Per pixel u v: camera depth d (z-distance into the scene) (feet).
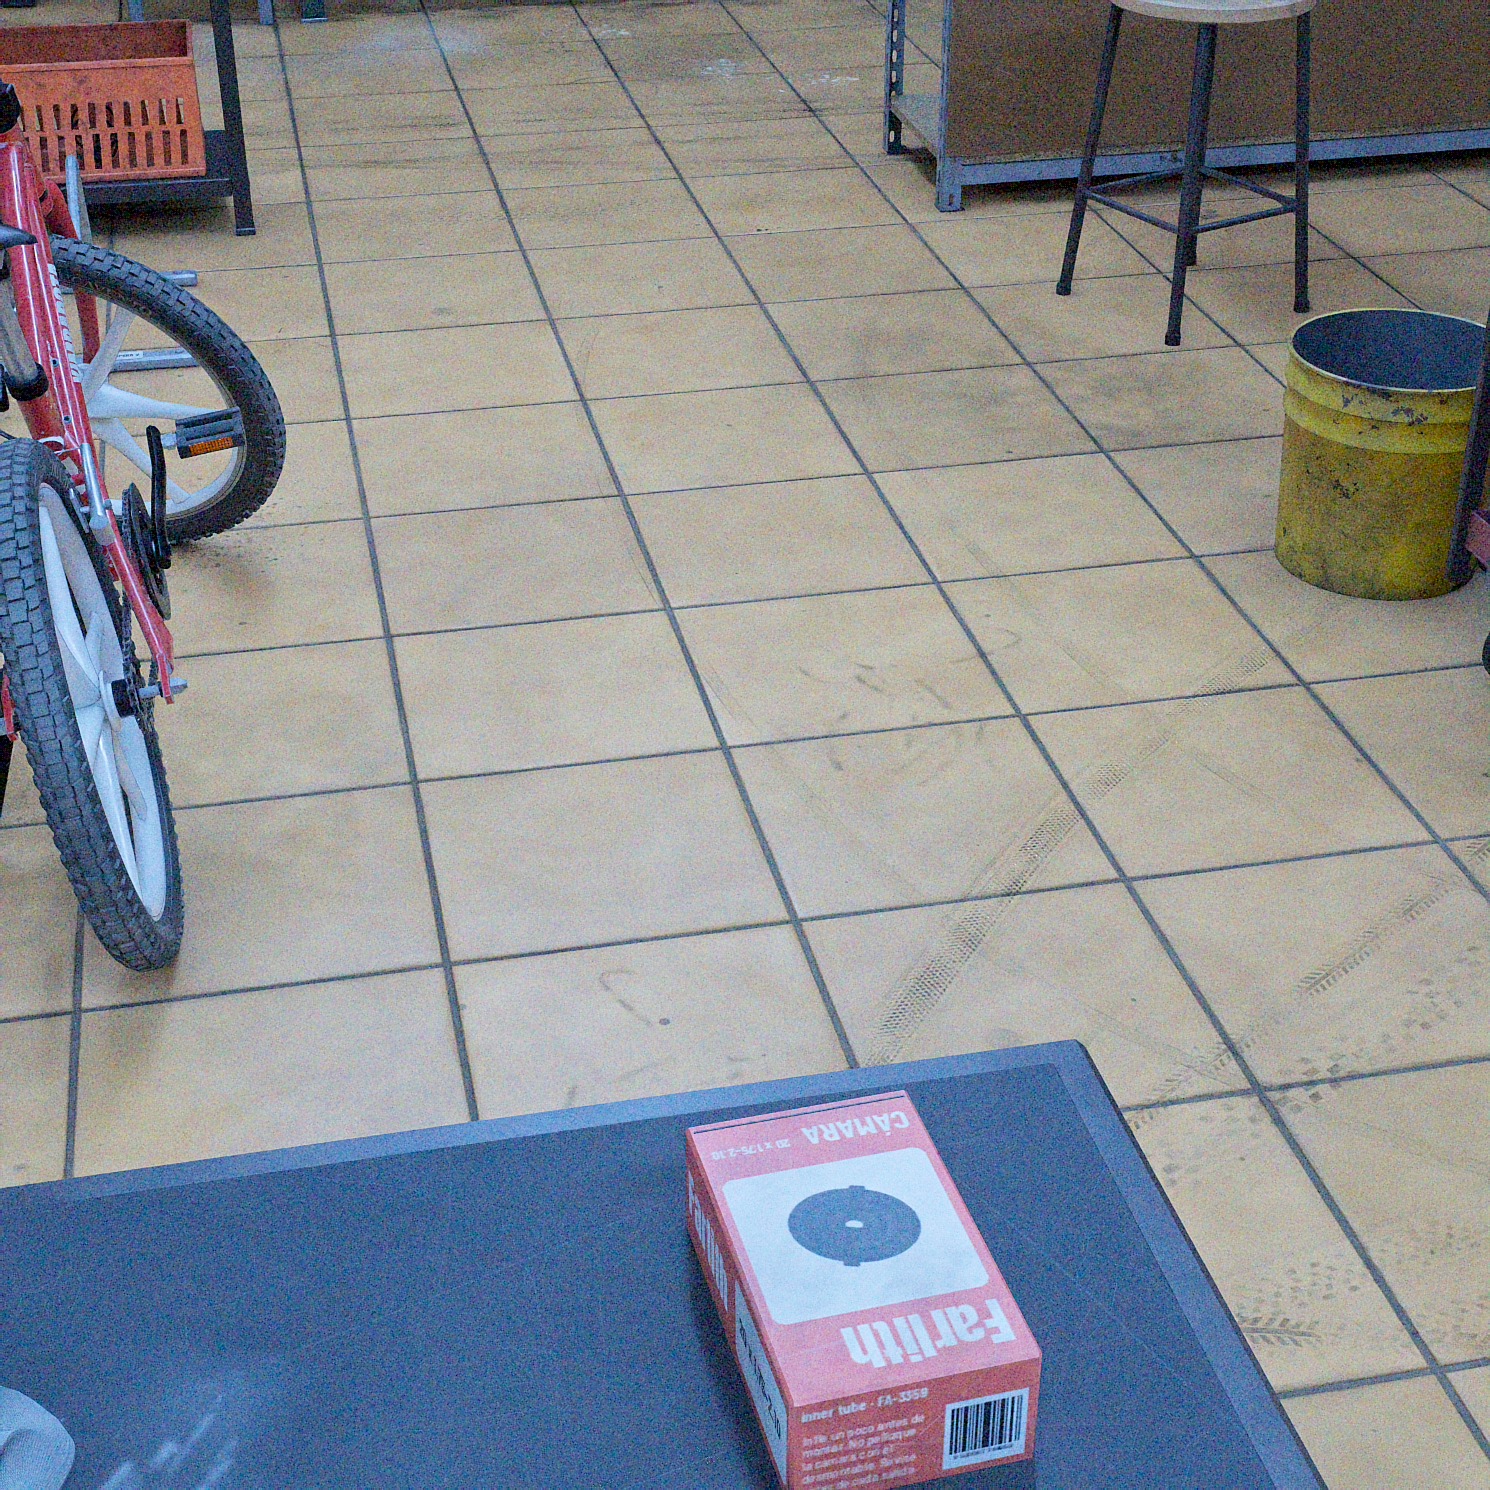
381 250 13.215
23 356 7.384
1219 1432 2.158
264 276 12.842
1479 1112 6.775
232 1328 2.269
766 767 8.411
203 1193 2.434
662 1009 7.187
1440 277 12.825
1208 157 13.996
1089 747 8.533
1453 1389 5.869
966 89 13.452
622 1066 6.948
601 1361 2.231
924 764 8.430
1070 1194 2.433
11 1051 7.013
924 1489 2.100
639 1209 2.412
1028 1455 2.128
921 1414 2.065
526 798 8.231
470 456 10.770
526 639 9.245
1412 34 13.870
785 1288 2.134
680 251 13.210
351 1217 2.403
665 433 11.002
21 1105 6.798
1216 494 10.415
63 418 8.158
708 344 11.983
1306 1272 6.212
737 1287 2.173
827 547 9.958
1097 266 12.994
